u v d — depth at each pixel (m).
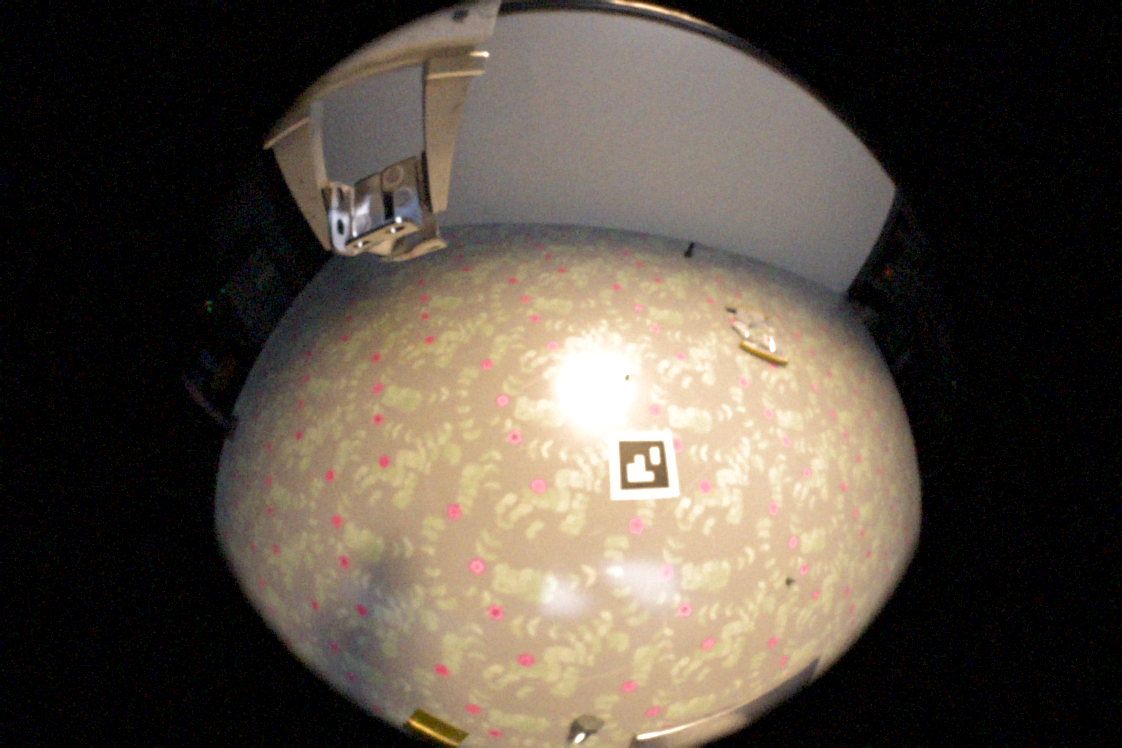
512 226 0.600
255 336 1.005
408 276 0.472
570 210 0.580
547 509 0.253
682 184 0.488
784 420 0.321
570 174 0.499
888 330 0.945
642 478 0.275
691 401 0.334
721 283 0.509
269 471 0.217
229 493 0.155
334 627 0.124
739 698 0.088
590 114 0.371
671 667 0.147
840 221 0.408
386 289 0.449
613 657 0.162
